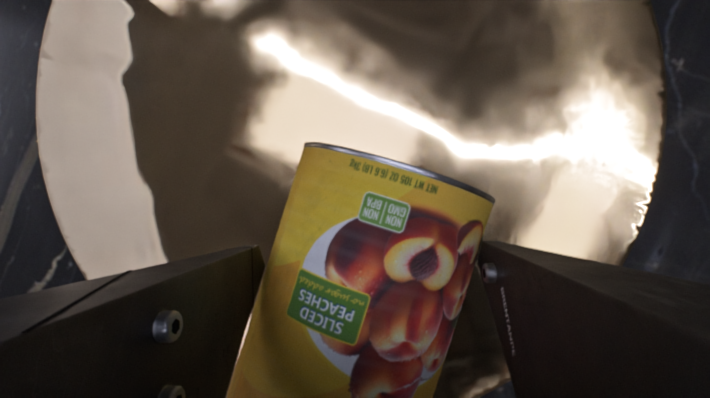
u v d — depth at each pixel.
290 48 0.183
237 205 0.191
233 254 0.108
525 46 0.172
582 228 0.170
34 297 0.061
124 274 0.081
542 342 0.078
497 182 0.179
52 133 0.185
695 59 0.170
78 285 0.070
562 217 0.173
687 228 0.176
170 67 0.188
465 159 0.180
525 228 0.177
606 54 0.164
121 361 0.060
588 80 0.168
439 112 0.180
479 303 0.180
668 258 0.177
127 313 0.062
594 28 0.164
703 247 0.176
